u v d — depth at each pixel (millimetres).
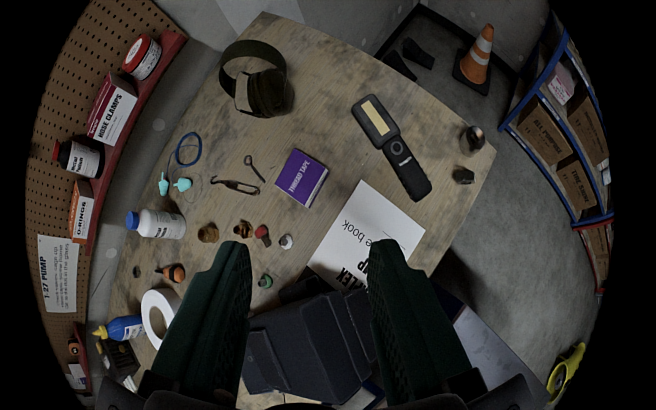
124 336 440
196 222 530
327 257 447
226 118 540
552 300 954
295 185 449
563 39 258
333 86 486
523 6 555
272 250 479
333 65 491
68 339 339
